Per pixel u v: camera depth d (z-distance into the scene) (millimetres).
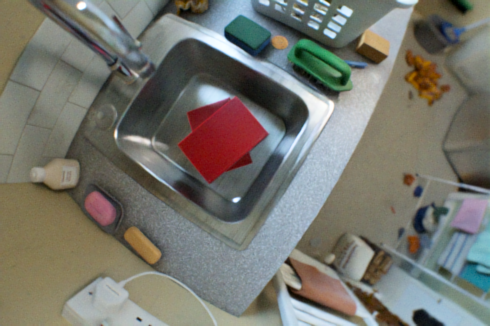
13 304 133
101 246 364
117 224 410
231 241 416
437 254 1147
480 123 969
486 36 858
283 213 421
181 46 454
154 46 431
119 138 438
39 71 247
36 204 306
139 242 385
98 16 120
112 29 137
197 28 431
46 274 208
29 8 170
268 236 420
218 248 419
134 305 255
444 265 881
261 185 480
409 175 1292
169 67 475
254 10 437
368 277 1276
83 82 365
